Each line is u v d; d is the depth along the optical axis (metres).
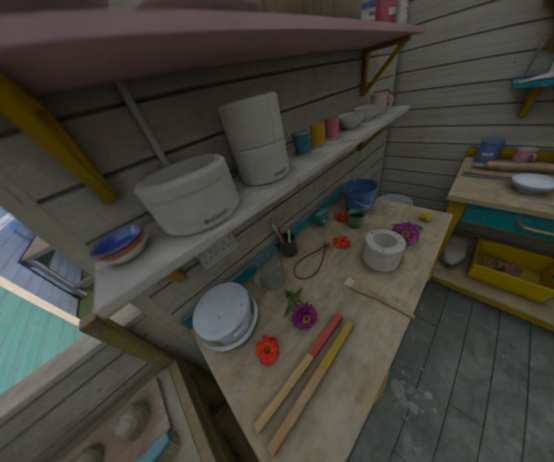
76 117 0.331
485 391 0.894
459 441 0.789
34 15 0.148
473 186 0.929
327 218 1.002
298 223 0.957
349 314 0.595
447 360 1.032
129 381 0.586
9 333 1.033
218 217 0.374
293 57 0.619
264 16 0.289
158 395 0.553
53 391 0.439
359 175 1.348
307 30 0.361
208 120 0.499
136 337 0.530
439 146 1.280
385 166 1.632
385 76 1.134
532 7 0.739
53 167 0.330
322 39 0.473
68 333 1.429
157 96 0.408
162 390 0.572
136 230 0.373
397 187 1.659
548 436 0.723
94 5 0.218
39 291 1.704
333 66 0.772
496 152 1.015
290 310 0.651
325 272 0.747
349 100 0.940
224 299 0.572
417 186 1.533
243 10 0.346
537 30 0.764
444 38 0.986
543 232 0.724
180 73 0.419
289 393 0.463
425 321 1.219
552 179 0.767
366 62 0.899
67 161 0.267
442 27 0.968
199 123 0.485
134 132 0.398
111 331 0.460
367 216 0.970
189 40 0.258
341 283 0.692
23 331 1.117
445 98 1.123
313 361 0.514
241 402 0.473
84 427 0.524
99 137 0.361
